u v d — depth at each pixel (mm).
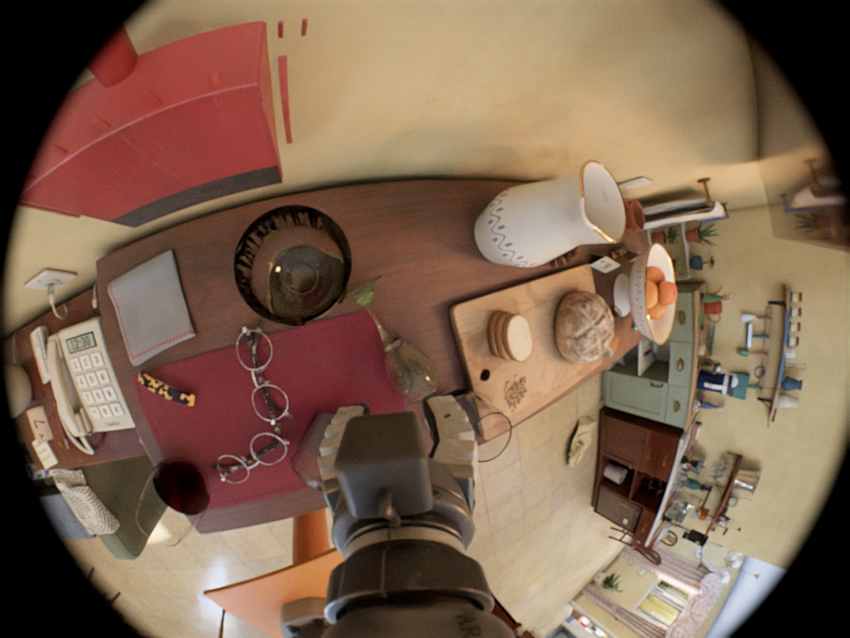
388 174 362
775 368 807
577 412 1908
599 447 2100
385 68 146
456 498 74
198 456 257
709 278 1236
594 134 288
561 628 3117
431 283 396
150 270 218
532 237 317
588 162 232
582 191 226
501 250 367
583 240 274
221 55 54
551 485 1864
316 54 112
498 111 234
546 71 162
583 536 2335
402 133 256
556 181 270
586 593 2732
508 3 87
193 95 55
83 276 196
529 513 1788
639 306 498
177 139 74
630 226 571
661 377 1493
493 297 420
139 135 53
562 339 457
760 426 891
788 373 706
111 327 197
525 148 338
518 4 87
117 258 196
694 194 640
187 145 83
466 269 420
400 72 155
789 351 676
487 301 415
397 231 371
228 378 281
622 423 1775
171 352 246
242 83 64
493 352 414
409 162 337
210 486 261
